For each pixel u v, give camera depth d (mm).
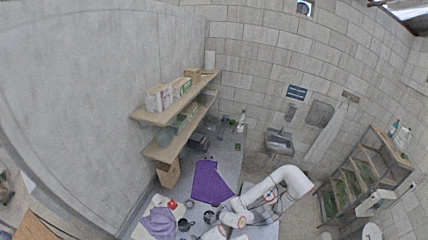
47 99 288
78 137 452
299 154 2044
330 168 1979
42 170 296
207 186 1205
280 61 1386
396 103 825
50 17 176
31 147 258
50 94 295
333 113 1479
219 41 1466
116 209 745
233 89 1789
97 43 410
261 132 2049
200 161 1426
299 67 1343
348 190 1205
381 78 886
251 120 1982
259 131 2048
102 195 623
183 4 1271
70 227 1288
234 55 1520
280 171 781
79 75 389
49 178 326
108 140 625
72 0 211
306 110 1609
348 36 873
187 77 1027
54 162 349
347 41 914
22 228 415
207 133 1790
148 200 1055
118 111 651
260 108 1827
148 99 705
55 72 288
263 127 1983
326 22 912
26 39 136
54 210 388
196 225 933
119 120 673
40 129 281
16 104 174
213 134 1781
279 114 1782
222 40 1449
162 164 1119
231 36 1391
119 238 747
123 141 737
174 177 1156
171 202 1006
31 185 296
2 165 1436
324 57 1155
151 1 568
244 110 1817
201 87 1085
